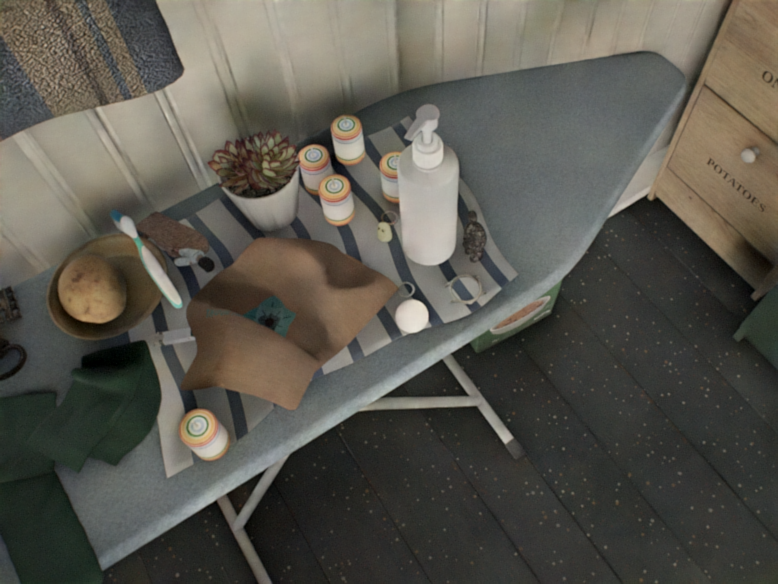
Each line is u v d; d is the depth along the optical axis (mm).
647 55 1030
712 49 1511
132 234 714
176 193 988
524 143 960
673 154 1788
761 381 1700
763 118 1486
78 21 601
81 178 877
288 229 908
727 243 1782
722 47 1485
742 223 1699
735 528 1539
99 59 635
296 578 1531
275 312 847
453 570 1524
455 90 1013
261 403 793
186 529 1591
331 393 797
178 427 784
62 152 834
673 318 1791
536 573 1513
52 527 736
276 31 877
